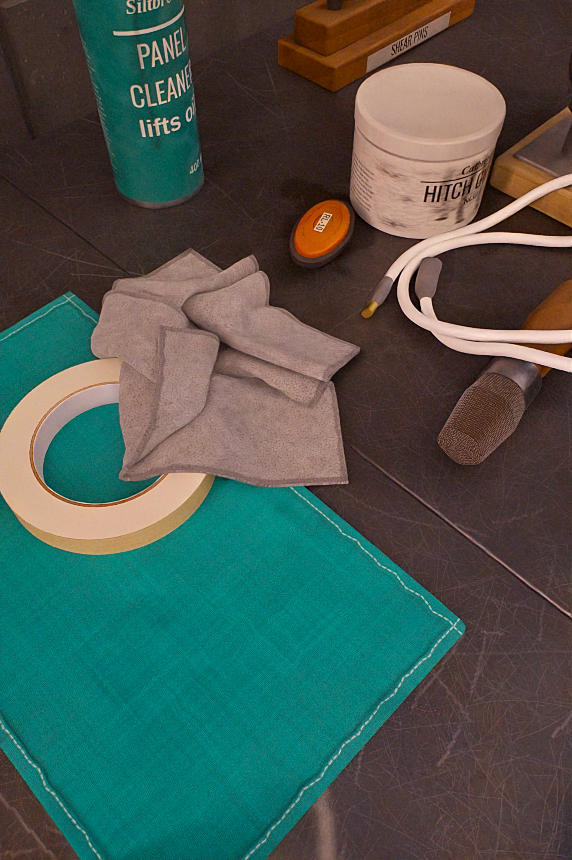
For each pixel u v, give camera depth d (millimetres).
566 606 331
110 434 388
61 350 424
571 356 423
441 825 278
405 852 273
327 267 469
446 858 272
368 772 290
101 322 408
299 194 516
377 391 407
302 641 320
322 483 368
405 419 396
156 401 353
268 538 351
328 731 298
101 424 392
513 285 459
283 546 348
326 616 327
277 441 382
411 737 298
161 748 294
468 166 444
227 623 325
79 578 338
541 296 453
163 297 407
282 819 278
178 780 287
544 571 342
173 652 317
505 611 330
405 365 419
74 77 556
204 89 601
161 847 273
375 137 439
